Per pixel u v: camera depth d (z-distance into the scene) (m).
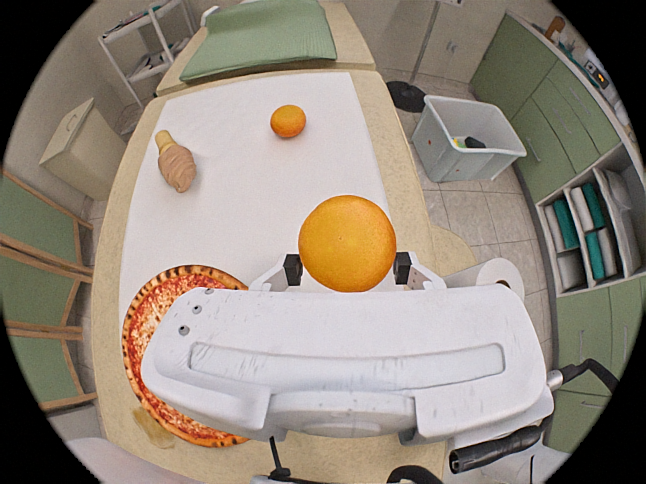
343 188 0.374
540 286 1.007
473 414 0.055
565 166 0.762
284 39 0.513
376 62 1.383
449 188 1.183
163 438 0.230
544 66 0.665
